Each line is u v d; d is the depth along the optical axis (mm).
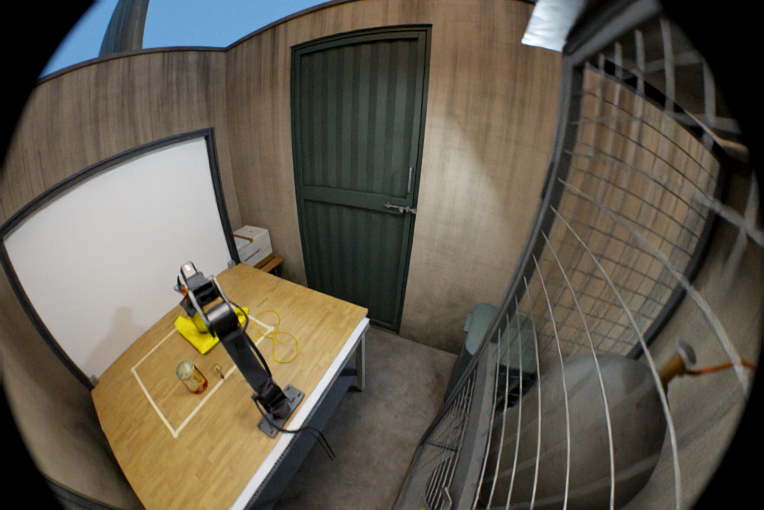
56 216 258
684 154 191
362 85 1016
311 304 1056
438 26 670
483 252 1227
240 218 1935
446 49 734
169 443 430
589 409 225
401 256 1494
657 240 366
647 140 356
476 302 1412
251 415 599
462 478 288
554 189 304
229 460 459
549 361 977
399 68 898
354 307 1056
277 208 1682
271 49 973
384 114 1078
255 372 527
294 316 986
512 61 648
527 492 239
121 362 598
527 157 873
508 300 457
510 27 542
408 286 1568
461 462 338
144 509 382
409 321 1737
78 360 384
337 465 1031
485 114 852
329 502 842
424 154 1081
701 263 171
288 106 1189
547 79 622
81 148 435
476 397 450
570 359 359
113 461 484
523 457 280
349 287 1870
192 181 879
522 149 864
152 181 672
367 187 1358
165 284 870
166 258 852
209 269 1134
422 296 1564
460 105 875
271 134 1345
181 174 806
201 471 400
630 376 204
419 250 1392
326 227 1646
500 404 1345
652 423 129
